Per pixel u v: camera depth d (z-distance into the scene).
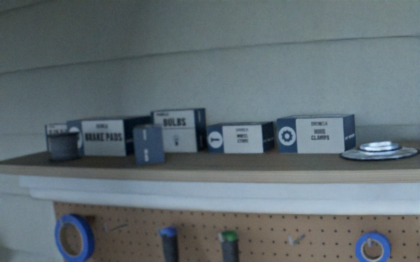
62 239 0.918
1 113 1.020
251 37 0.940
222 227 0.923
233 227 0.921
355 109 0.937
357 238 0.902
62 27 0.983
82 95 0.992
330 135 0.814
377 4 0.918
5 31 1.002
